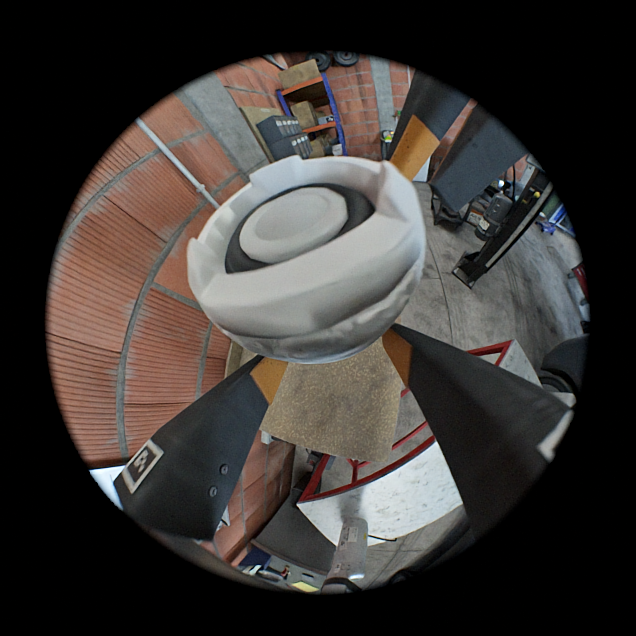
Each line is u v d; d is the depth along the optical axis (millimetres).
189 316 343
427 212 1416
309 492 335
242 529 257
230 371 456
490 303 848
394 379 332
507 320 721
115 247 107
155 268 222
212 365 423
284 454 852
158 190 152
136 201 112
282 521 458
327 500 259
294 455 1019
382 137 1212
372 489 242
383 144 1403
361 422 321
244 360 502
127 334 165
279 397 414
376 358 366
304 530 397
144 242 175
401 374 52
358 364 376
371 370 360
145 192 122
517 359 197
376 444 285
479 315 879
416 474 221
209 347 415
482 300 895
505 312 748
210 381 407
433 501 152
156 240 205
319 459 777
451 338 944
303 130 618
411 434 685
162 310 258
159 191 156
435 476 195
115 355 130
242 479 428
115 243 104
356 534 136
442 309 1043
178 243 271
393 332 57
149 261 202
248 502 396
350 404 347
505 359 222
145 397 186
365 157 1796
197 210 295
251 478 484
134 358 177
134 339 181
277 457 757
